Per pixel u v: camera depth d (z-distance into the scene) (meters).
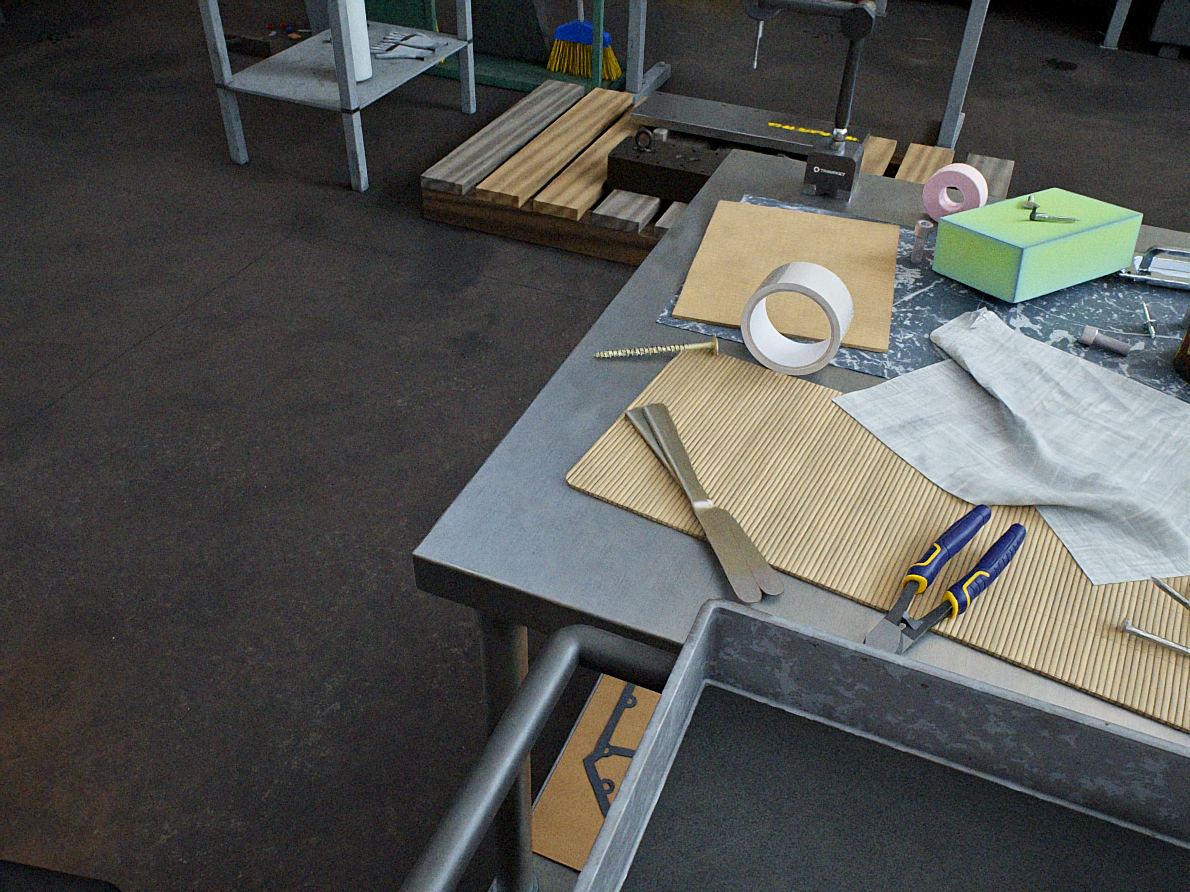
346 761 1.608
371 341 2.536
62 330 2.538
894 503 0.822
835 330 0.914
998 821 0.576
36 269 2.766
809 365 0.944
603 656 0.612
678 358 0.976
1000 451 0.876
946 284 1.106
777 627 0.594
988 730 0.576
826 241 1.163
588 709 1.332
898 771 0.600
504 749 0.555
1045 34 4.636
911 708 0.590
